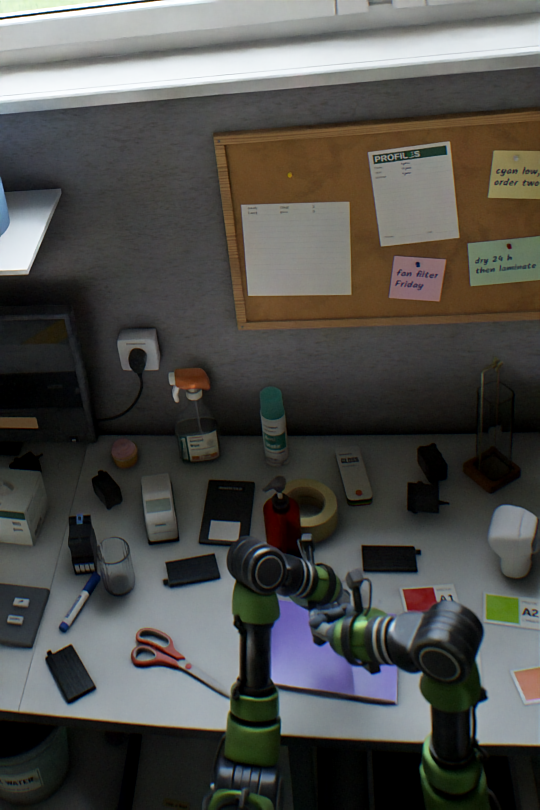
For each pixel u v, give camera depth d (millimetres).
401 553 1687
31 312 1865
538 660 1441
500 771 1844
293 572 1392
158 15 1877
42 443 2185
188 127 1810
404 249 1794
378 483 1867
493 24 1710
